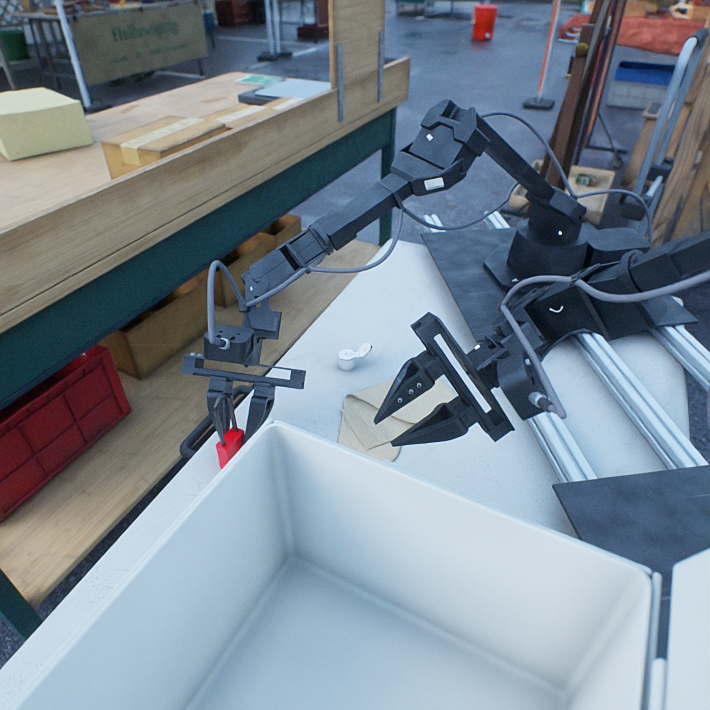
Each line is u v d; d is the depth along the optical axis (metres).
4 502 1.146
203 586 0.420
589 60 2.066
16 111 1.248
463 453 0.691
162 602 0.374
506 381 0.447
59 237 0.810
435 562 0.447
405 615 0.519
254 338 0.636
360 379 0.806
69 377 1.203
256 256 1.894
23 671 0.484
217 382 0.652
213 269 0.541
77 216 0.828
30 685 0.292
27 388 0.872
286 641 0.501
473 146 0.678
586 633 0.404
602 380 0.800
